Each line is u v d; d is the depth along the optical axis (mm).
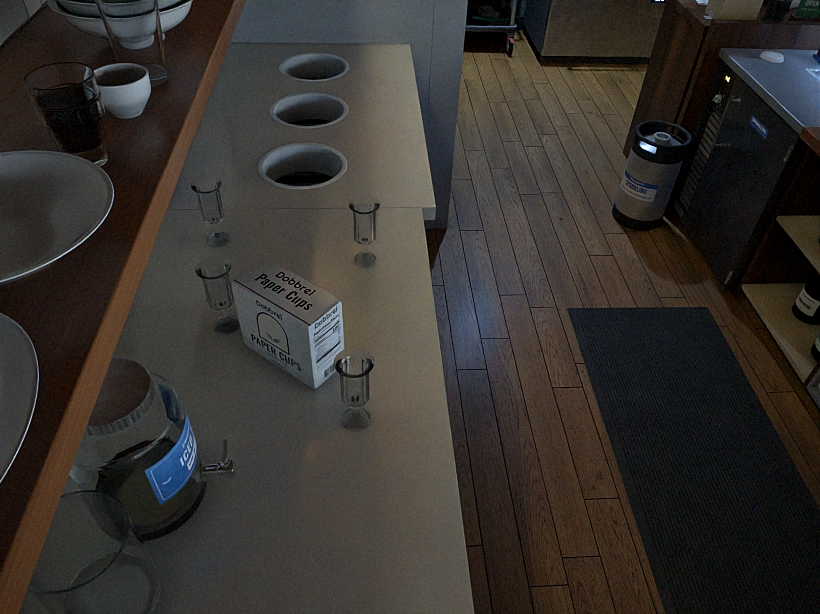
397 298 1361
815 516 1966
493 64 4405
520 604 1748
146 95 745
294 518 987
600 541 1890
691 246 2966
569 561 1842
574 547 1874
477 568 1818
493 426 2182
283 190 1644
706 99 2806
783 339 2397
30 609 872
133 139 723
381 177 1705
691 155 2961
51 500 422
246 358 1222
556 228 3030
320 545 957
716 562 1848
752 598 1776
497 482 2024
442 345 2450
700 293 2725
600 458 2103
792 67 2534
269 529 972
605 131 3756
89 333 502
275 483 1030
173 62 878
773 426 2220
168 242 1472
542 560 1842
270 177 1802
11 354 457
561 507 1967
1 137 717
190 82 834
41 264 491
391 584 918
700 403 2279
